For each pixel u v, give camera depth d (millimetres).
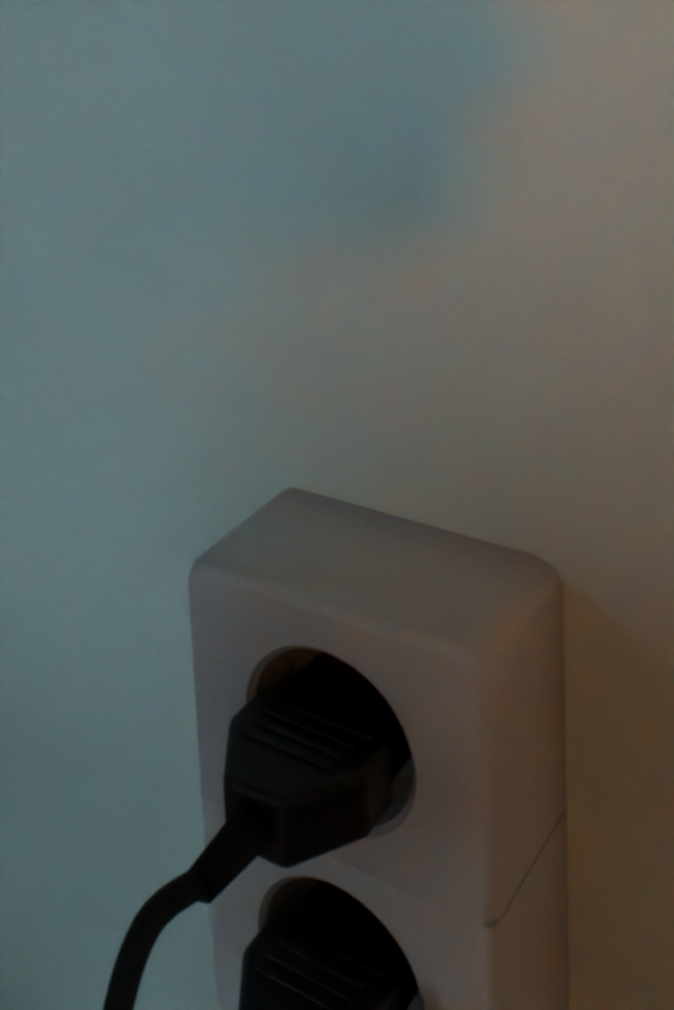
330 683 280
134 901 375
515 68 267
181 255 328
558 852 283
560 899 286
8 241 365
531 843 269
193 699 349
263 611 277
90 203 344
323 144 298
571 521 275
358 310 299
